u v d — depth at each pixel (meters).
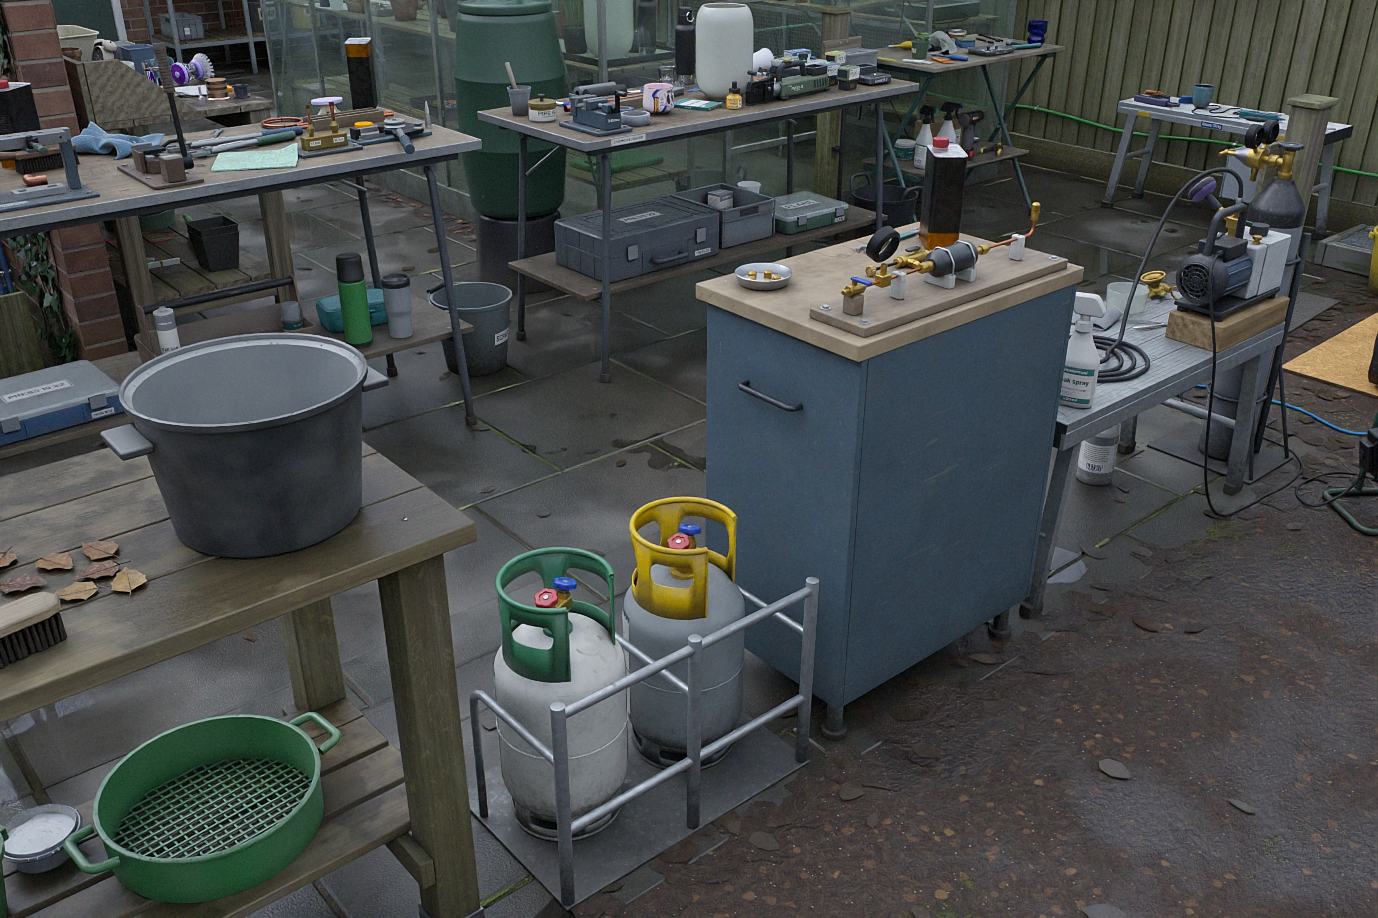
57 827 1.840
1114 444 3.365
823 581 2.303
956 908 2.080
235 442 1.453
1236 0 5.611
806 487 2.260
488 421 3.792
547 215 4.788
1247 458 3.553
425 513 1.655
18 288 4.211
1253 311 3.029
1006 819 2.267
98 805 1.807
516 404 3.905
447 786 1.820
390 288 3.512
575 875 2.135
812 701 2.574
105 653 1.373
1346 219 5.518
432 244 5.413
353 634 2.786
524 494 3.375
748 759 2.402
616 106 3.673
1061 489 2.723
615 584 2.972
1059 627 2.810
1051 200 6.068
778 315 2.163
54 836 1.822
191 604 1.460
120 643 1.389
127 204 2.851
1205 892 2.111
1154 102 5.630
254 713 2.537
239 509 1.505
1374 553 3.103
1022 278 2.306
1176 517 3.264
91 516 1.647
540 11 4.427
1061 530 3.201
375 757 2.027
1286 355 4.276
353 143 3.307
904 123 5.271
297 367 1.699
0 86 3.004
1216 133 5.863
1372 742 2.459
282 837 1.785
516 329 4.493
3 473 3.483
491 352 4.074
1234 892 2.112
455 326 3.610
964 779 2.363
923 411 2.221
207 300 3.274
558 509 3.301
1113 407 2.711
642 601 2.235
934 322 2.144
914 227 2.640
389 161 3.238
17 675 1.337
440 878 1.879
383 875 2.144
